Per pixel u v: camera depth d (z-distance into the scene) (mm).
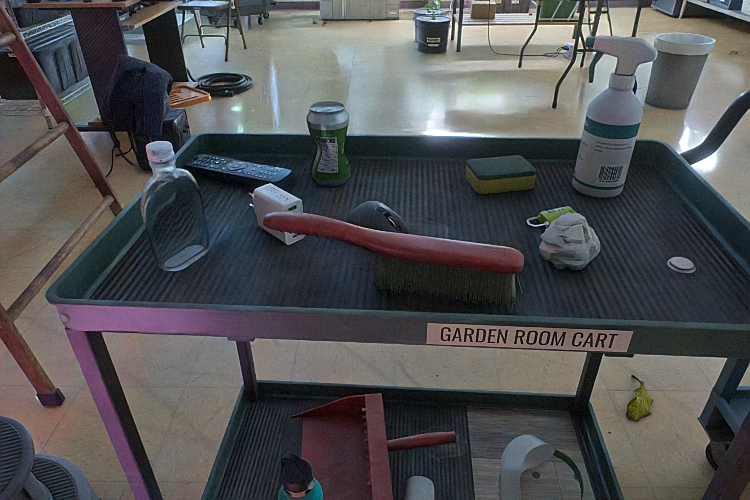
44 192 2657
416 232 744
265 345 1727
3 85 3373
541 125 3363
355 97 3877
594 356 1143
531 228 749
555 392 1551
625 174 809
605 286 636
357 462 1150
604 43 735
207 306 551
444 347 1711
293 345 1726
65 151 3092
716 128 843
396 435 1211
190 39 5562
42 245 2246
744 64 4517
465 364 1648
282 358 1677
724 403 1226
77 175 2819
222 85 3945
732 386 1224
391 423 1239
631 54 729
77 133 1851
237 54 4998
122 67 2653
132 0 2835
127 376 1621
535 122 3408
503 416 1248
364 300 619
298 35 5670
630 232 738
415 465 1146
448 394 1273
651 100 3647
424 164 933
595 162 796
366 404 1203
